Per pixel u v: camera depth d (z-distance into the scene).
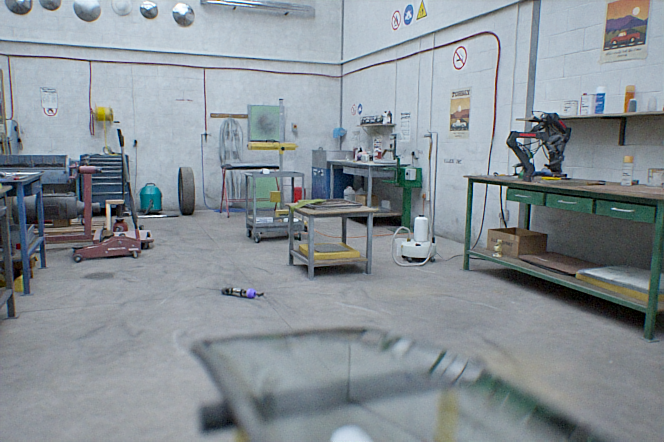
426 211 6.952
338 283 4.411
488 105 5.687
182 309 3.681
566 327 3.418
